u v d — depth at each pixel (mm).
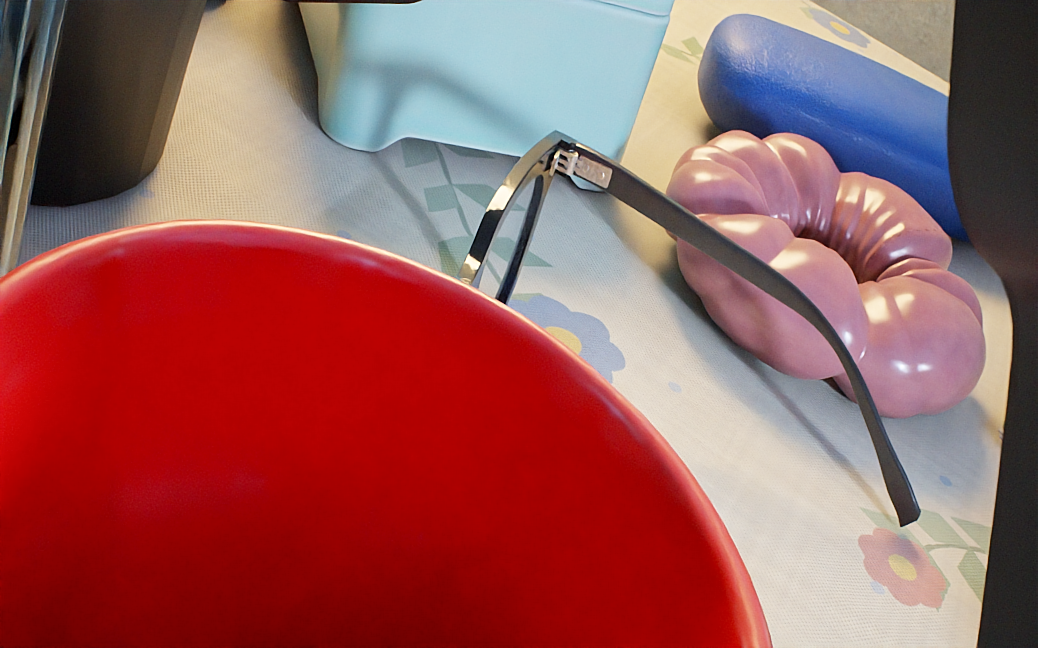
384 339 191
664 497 173
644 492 176
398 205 410
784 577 337
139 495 186
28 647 174
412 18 412
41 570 173
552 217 443
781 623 323
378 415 194
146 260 174
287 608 204
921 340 400
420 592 200
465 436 192
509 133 444
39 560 172
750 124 521
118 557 187
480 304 188
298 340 189
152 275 175
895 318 403
